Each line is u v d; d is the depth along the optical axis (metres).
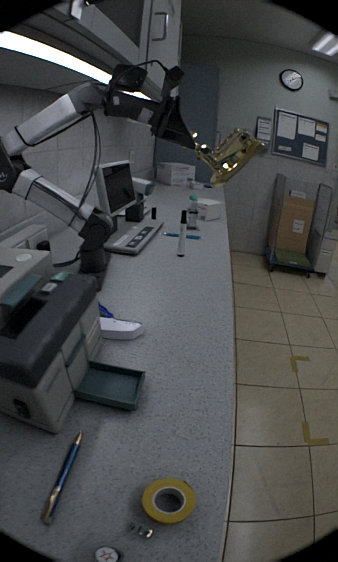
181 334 0.472
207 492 0.225
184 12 1.468
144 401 0.341
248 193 2.869
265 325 1.967
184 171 1.851
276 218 2.859
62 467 0.237
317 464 0.935
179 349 0.438
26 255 0.347
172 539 0.172
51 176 0.816
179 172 1.839
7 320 0.275
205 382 0.377
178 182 1.875
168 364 0.407
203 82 1.766
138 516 0.196
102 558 0.119
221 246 0.860
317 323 1.999
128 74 0.417
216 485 0.233
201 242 0.879
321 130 2.278
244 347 1.745
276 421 1.211
